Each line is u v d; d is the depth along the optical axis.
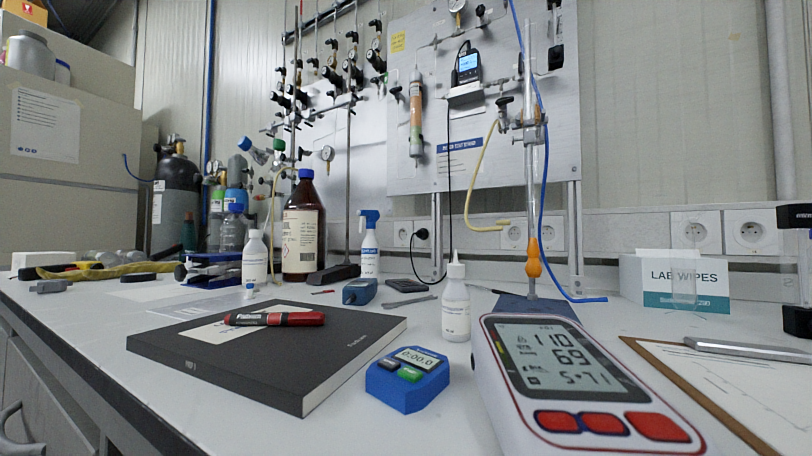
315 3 1.300
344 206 1.150
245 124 1.556
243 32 1.609
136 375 0.247
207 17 1.844
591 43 0.734
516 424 0.138
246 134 1.547
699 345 0.293
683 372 0.248
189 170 1.594
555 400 0.152
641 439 0.128
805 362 0.262
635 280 0.541
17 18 1.493
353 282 0.561
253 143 1.508
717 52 0.613
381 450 0.161
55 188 1.339
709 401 0.206
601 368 0.182
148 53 2.361
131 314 0.443
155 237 1.499
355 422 0.185
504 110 0.677
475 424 0.184
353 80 1.156
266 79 1.473
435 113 0.806
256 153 1.057
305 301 0.540
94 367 0.265
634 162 0.677
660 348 0.302
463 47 0.771
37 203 1.289
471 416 0.192
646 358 0.281
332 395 0.217
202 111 1.810
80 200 1.413
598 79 0.722
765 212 0.532
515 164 0.688
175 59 2.075
